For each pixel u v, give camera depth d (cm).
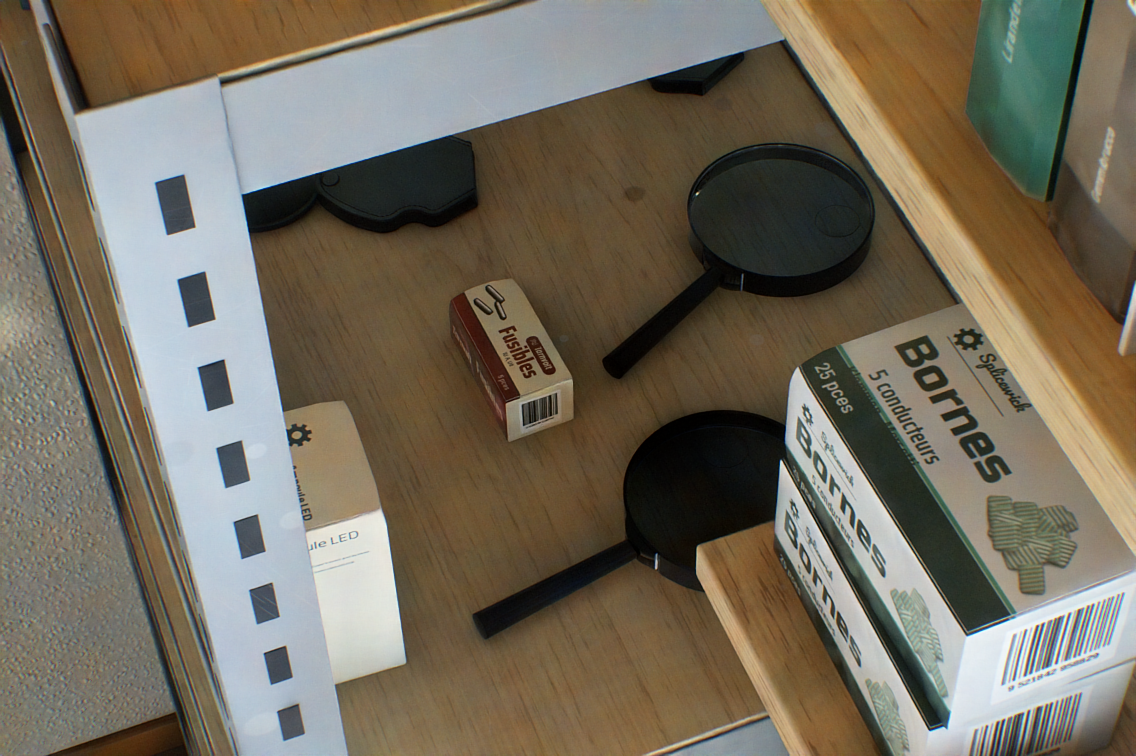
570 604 98.5
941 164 49.6
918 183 49.6
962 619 62.9
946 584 63.7
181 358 64.9
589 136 117.0
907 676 67.8
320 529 87.7
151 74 58.4
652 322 107.1
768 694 74.2
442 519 101.6
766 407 105.3
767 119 117.5
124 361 107.9
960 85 51.2
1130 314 45.1
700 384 106.3
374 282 110.8
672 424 103.0
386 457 103.9
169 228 60.9
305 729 81.6
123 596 230.3
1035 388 46.9
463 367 107.2
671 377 106.6
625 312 109.2
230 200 61.1
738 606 75.8
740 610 75.7
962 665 63.8
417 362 107.5
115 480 210.0
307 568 74.5
